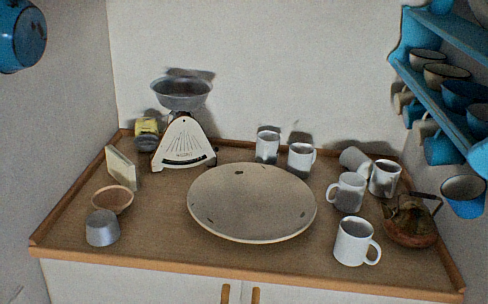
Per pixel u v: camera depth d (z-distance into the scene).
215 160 1.300
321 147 1.431
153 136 1.280
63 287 1.028
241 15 1.215
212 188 1.165
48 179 0.999
